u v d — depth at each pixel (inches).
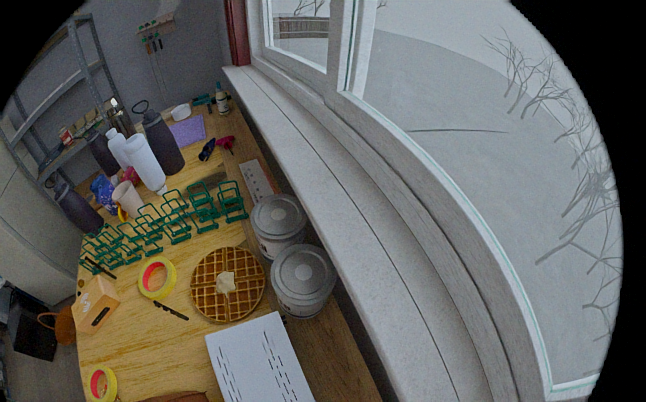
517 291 5.71
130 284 18.15
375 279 9.96
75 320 13.06
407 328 8.80
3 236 15.84
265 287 17.96
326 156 14.10
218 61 43.28
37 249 29.41
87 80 20.21
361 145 12.58
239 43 23.47
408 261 10.38
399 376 7.80
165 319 16.72
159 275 18.70
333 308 17.52
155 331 16.14
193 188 23.96
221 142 27.37
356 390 14.31
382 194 12.49
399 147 9.89
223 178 24.55
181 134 30.48
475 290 7.61
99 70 25.58
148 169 19.37
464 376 7.39
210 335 13.17
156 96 43.43
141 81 36.85
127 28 20.56
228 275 17.51
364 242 10.91
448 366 7.76
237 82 22.56
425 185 9.27
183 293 17.93
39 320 30.28
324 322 16.98
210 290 17.63
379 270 10.18
